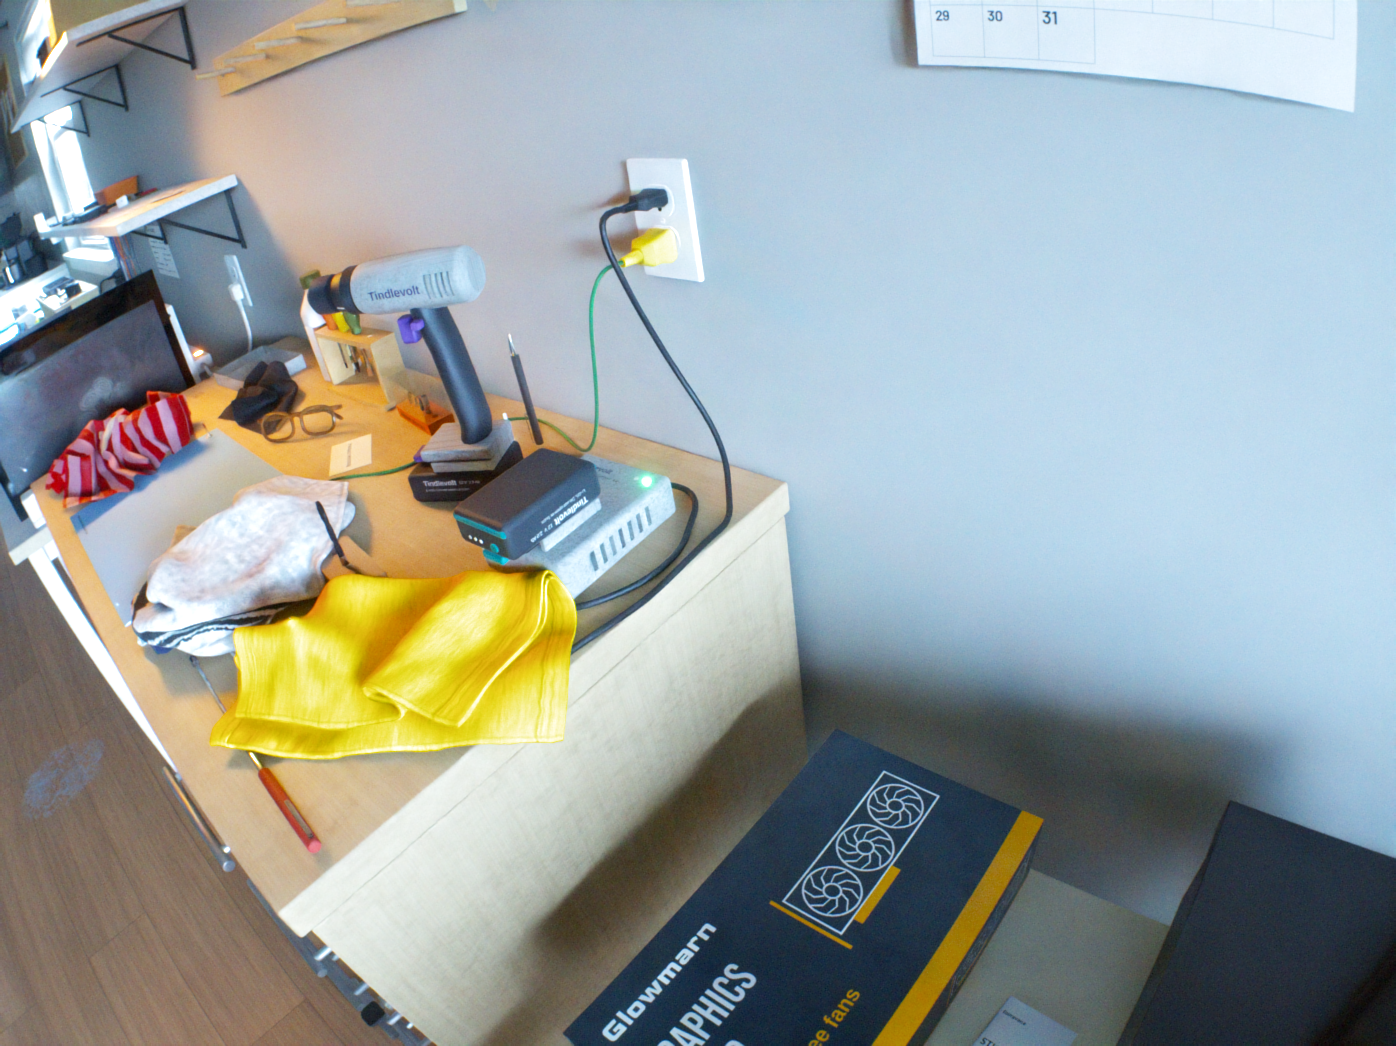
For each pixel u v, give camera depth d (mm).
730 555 755
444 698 584
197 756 572
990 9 444
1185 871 735
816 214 623
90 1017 1088
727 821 904
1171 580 591
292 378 1230
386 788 538
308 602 728
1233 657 585
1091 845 806
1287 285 428
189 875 1401
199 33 1105
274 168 1154
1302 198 394
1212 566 561
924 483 701
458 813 565
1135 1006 581
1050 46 435
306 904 468
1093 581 640
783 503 804
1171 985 464
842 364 688
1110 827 773
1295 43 341
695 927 622
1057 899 692
